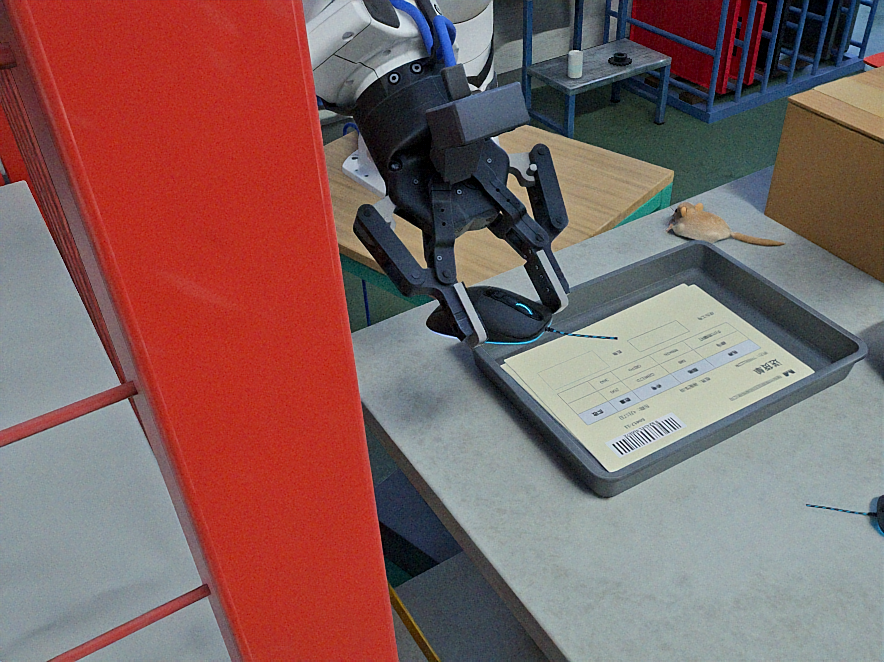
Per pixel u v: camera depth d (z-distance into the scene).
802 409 0.677
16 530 0.364
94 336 0.467
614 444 0.649
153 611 0.151
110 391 0.123
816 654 0.515
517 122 0.458
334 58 0.490
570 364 0.724
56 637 0.322
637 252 0.862
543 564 0.575
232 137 0.098
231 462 0.124
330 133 3.076
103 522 0.365
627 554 0.578
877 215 0.782
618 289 0.783
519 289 0.822
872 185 0.775
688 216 0.870
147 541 0.356
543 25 3.328
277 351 0.118
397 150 0.516
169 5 0.087
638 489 0.621
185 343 0.109
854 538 0.579
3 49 0.093
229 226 0.104
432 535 1.425
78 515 0.368
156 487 0.379
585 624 0.538
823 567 0.562
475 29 0.934
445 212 0.515
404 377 0.730
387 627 0.168
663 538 0.587
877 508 0.590
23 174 0.631
